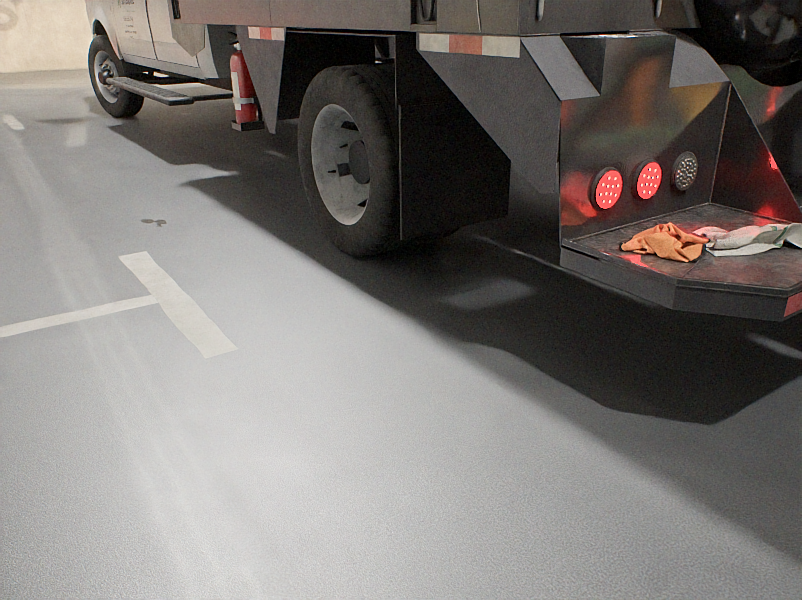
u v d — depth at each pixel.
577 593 1.261
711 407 1.838
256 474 1.595
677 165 2.041
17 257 3.027
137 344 2.224
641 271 1.665
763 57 2.274
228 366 2.080
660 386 1.942
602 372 2.020
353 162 2.934
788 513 1.453
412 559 1.344
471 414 1.820
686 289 1.586
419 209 2.500
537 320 2.359
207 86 9.727
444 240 3.181
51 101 8.299
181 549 1.376
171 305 2.513
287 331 2.301
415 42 2.272
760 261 1.725
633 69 1.802
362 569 1.321
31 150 5.369
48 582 1.300
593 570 1.312
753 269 1.673
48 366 2.092
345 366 2.071
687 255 1.723
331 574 1.310
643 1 1.979
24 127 6.446
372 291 2.618
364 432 1.748
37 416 1.834
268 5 2.944
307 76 3.172
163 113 7.220
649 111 1.898
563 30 1.839
